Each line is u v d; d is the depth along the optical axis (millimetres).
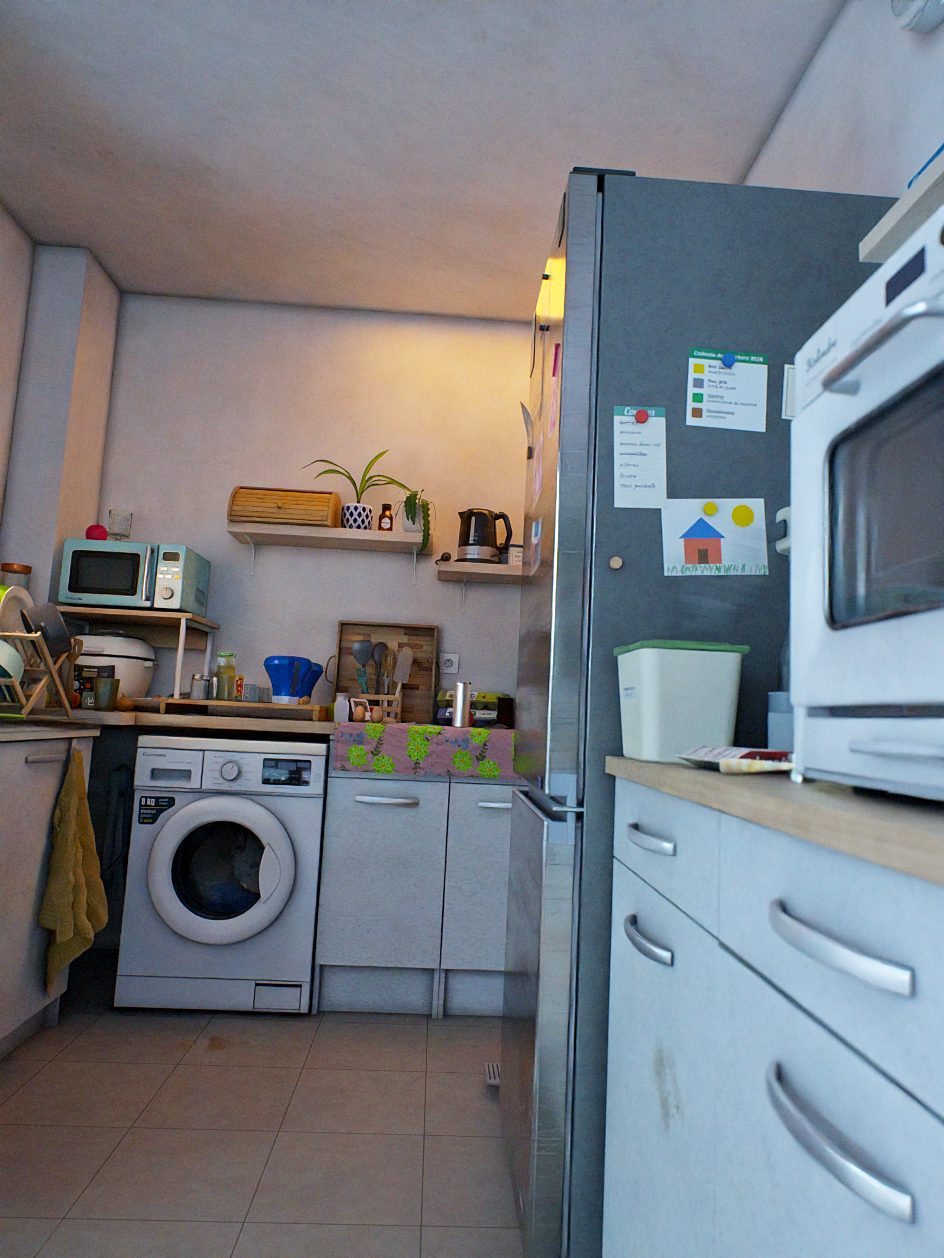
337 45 2080
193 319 3404
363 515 3174
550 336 1683
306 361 3408
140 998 2481
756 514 1465
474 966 2561
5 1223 1461
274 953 2515
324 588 3299
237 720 2598
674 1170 949
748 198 1538
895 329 599
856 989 573
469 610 3320
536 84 2175
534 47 2056
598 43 2034
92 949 3080
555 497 1463
